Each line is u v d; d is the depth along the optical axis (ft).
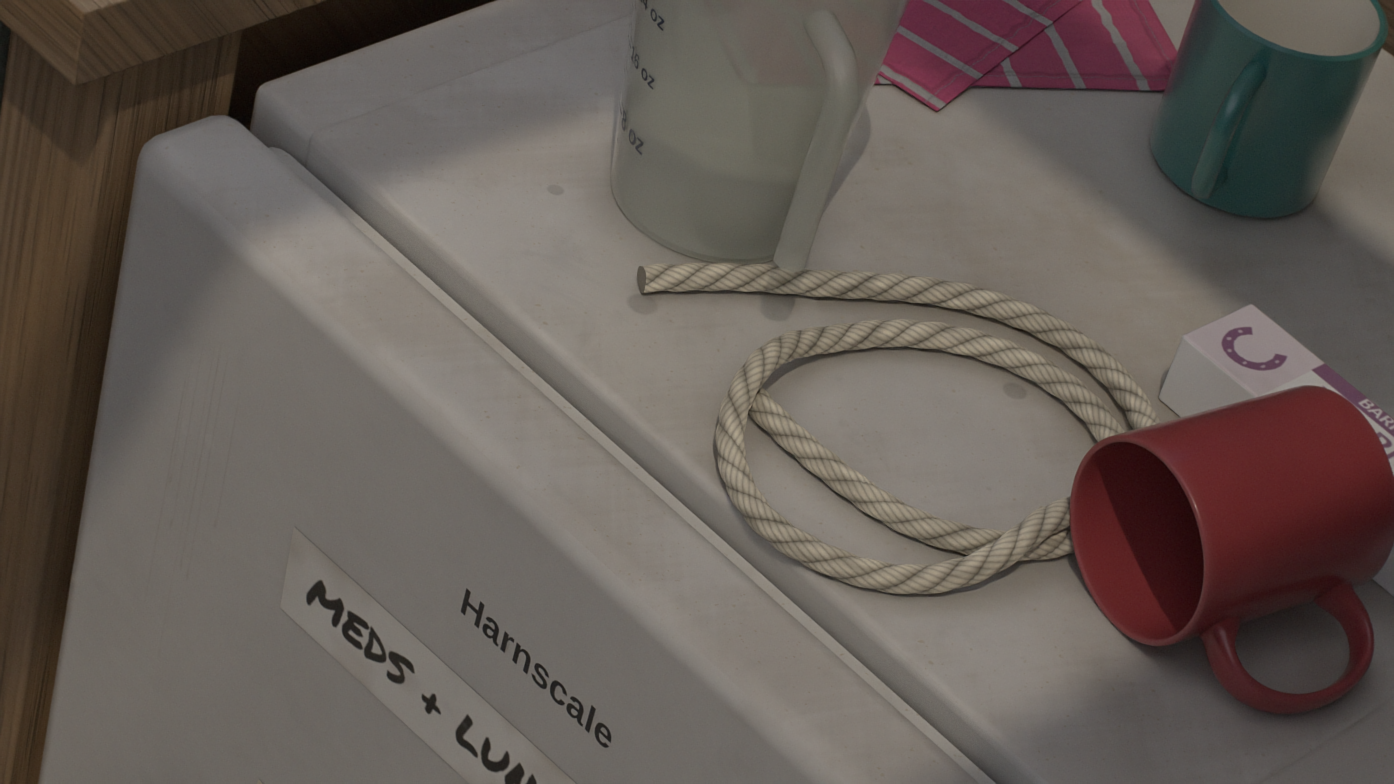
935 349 5.118
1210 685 4.733
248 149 5.126
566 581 4.729
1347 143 5.727
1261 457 4.669
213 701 5.420
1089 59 5.729
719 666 4.589
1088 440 5.045
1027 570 4.818
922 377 5.066
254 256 4.992
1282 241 5.495
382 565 5.006
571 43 5.463
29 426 5.630
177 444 5.265
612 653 4.710
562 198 5.181
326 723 5.228
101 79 5.191
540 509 4.735
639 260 5.117
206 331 5.121
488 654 4.900
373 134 5.193
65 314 5.456
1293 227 5.528
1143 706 4.675
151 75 5.220
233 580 5.277
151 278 5.174
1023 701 4.632
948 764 4.542
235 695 5.372
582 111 5.344
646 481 4.860
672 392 4.923
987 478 4.938
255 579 5.237
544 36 5.460
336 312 4.922
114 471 5.406
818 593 4.720
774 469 4.854
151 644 5.490
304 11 5.801
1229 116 5.283
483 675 4.924
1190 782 4.592
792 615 4.732
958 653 4.671
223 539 5.261
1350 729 4.732
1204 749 4.642
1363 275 5.476
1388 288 5.466
